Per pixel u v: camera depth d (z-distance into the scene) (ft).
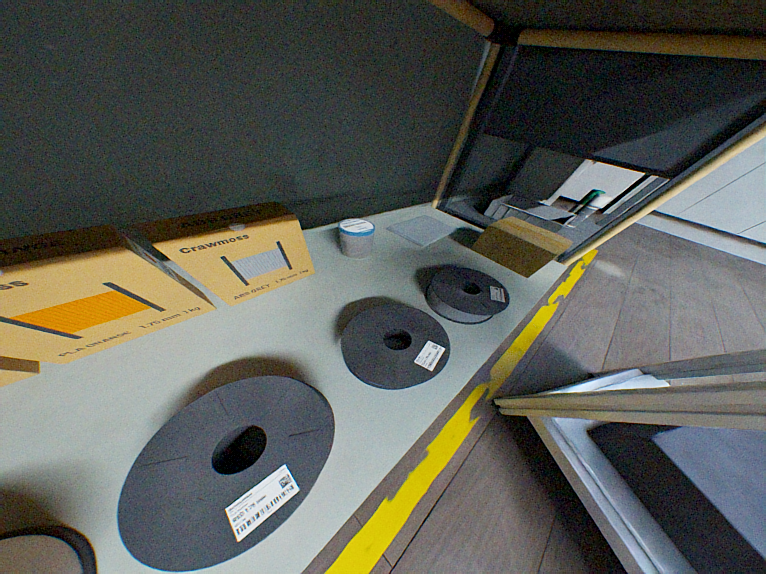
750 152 4.136
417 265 2.052
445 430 1.457
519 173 4.564
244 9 1.009
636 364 2.145
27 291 0.745
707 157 1.578
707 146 1.587
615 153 1.903
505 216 3.123
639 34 1.356
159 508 0.624
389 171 2.378
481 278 1.722
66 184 1.076
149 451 0.708
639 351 2.285
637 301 2.997
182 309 1.203
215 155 1.349
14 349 0.848
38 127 0.916
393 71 1.618
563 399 1.058
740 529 0.726
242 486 0.681
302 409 0.862
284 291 1.560
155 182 1.273
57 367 1.005
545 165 4.195
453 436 1.440
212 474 0.691
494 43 1.779
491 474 1.319
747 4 0.969
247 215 1.112
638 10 1.174
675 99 1.555
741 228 4.741
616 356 2.184
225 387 0.879
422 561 1.031
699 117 1.537
